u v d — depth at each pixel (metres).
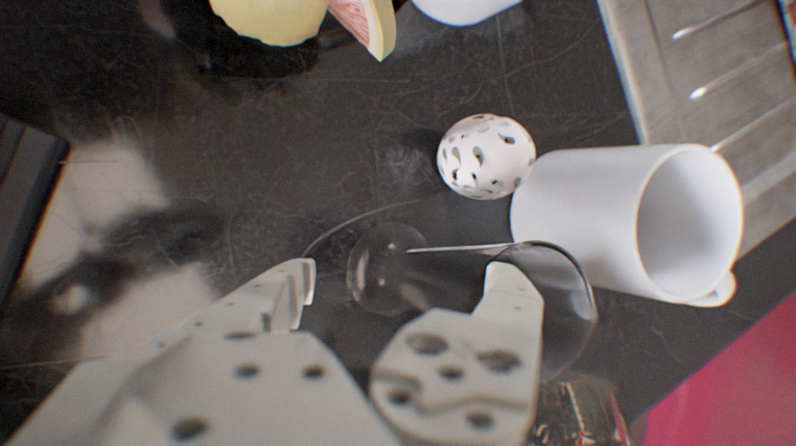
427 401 0.065
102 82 0.253
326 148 0.298
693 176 0.307
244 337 0.082
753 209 0.441
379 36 0.209
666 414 1.023
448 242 0.332
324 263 0.302
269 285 0.127
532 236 0.330
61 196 0.250
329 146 0.299
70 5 0.246
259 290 0.124
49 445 0.069
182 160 0.269
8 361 0.246
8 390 0.246
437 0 0.296
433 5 0.302
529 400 0.066
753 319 0.454
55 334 0.252
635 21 0.378
